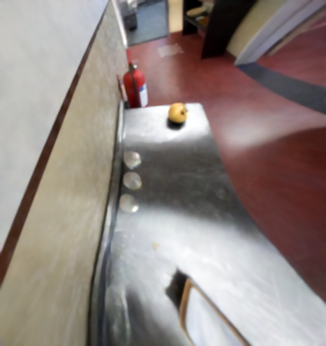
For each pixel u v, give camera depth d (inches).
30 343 5.49
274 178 27.05
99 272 12.38
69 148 10.49
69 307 8.39
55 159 8.87
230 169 31.33
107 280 13.20
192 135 19.31
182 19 74.29
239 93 41.58
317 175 25.78
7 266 4.83
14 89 6.50
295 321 8.98
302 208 24.23
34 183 7.07
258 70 42.97
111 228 16.36
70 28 12.38
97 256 14.32
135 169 21.35
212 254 10.90
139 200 17.98
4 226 5.16
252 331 9.15
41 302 6.16
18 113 6.62
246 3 40.46
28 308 5.45
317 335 8.74
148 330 10.44
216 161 15.16
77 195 10.99
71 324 8.45
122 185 20.78
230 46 49.91
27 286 5.51
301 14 35.20
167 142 21.14
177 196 15.54
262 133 32.22
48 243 7.33
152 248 13.27
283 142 29.73
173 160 18.85
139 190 18.91
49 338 6.52
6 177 5.68
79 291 9.90
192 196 14.50
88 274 11.79
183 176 16.65
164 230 13.86
